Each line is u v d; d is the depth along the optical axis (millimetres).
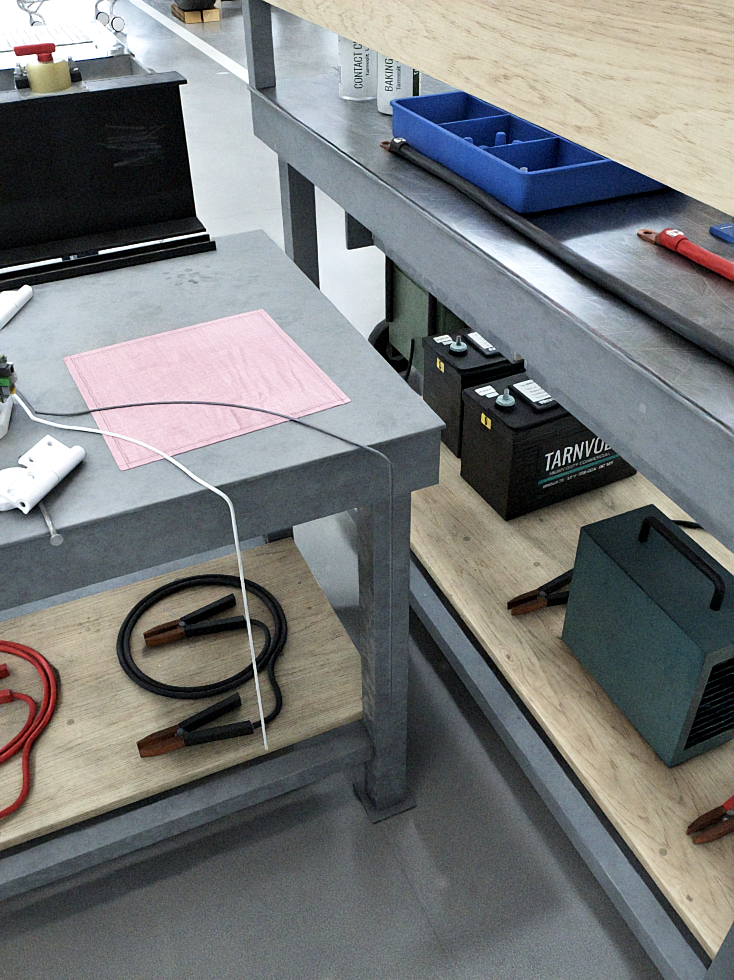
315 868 1345
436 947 1247
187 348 1082
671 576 1194
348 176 1216
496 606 1503
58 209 1582
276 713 1322
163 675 1396
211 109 4808
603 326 784
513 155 1077
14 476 852
